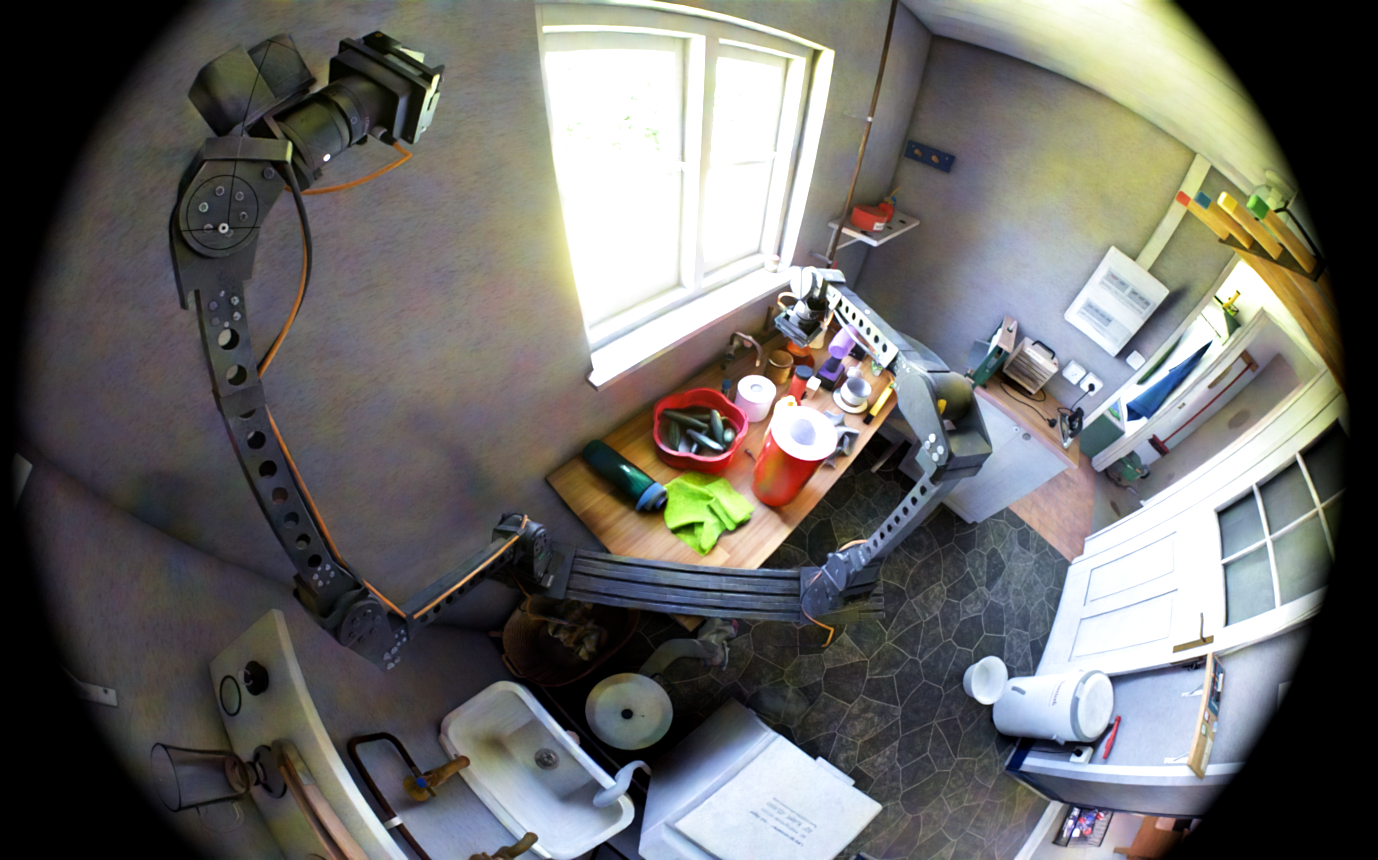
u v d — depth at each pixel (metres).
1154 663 0.473
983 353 1.308
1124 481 1.825
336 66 0.109
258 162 0.090
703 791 0.581
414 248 0.374
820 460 0.702
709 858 0.444
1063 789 0.517
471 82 0.266
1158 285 0.570
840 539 1.707
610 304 0.866
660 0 0.293
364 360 0.412
